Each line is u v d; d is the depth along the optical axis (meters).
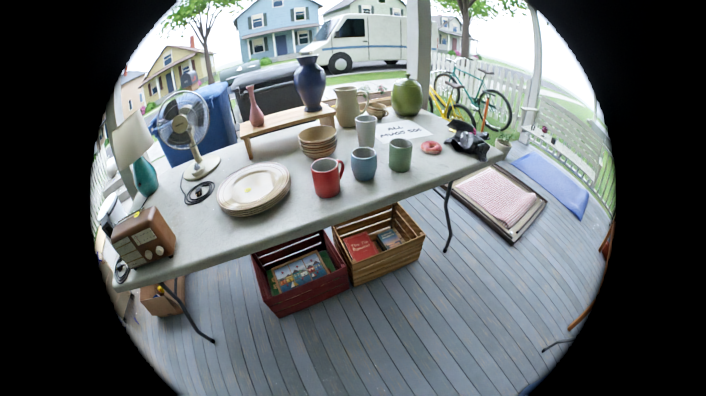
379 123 1.138
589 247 1.107
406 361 0.869
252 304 1.132
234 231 0.593
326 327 1.040
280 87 1.218
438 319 1.027
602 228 1.192
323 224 0.632
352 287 1.225
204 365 0.770
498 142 2.147
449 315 1.035
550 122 1.871
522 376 0.598
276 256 1.253
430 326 1.008
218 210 0.667
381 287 1.215
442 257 1.339
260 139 1.078
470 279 1.190
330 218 0.632
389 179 0.749
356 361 0.890
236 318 1.051
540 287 1.027
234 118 3.122
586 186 1.792
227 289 1.197
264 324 1.040
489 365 0.750
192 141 0.798
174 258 0.506
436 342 0.927
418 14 1.006
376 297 1.168
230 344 0.917
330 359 0.901
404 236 1.428
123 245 0.374
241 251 0.556
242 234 0.584
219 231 0.593
